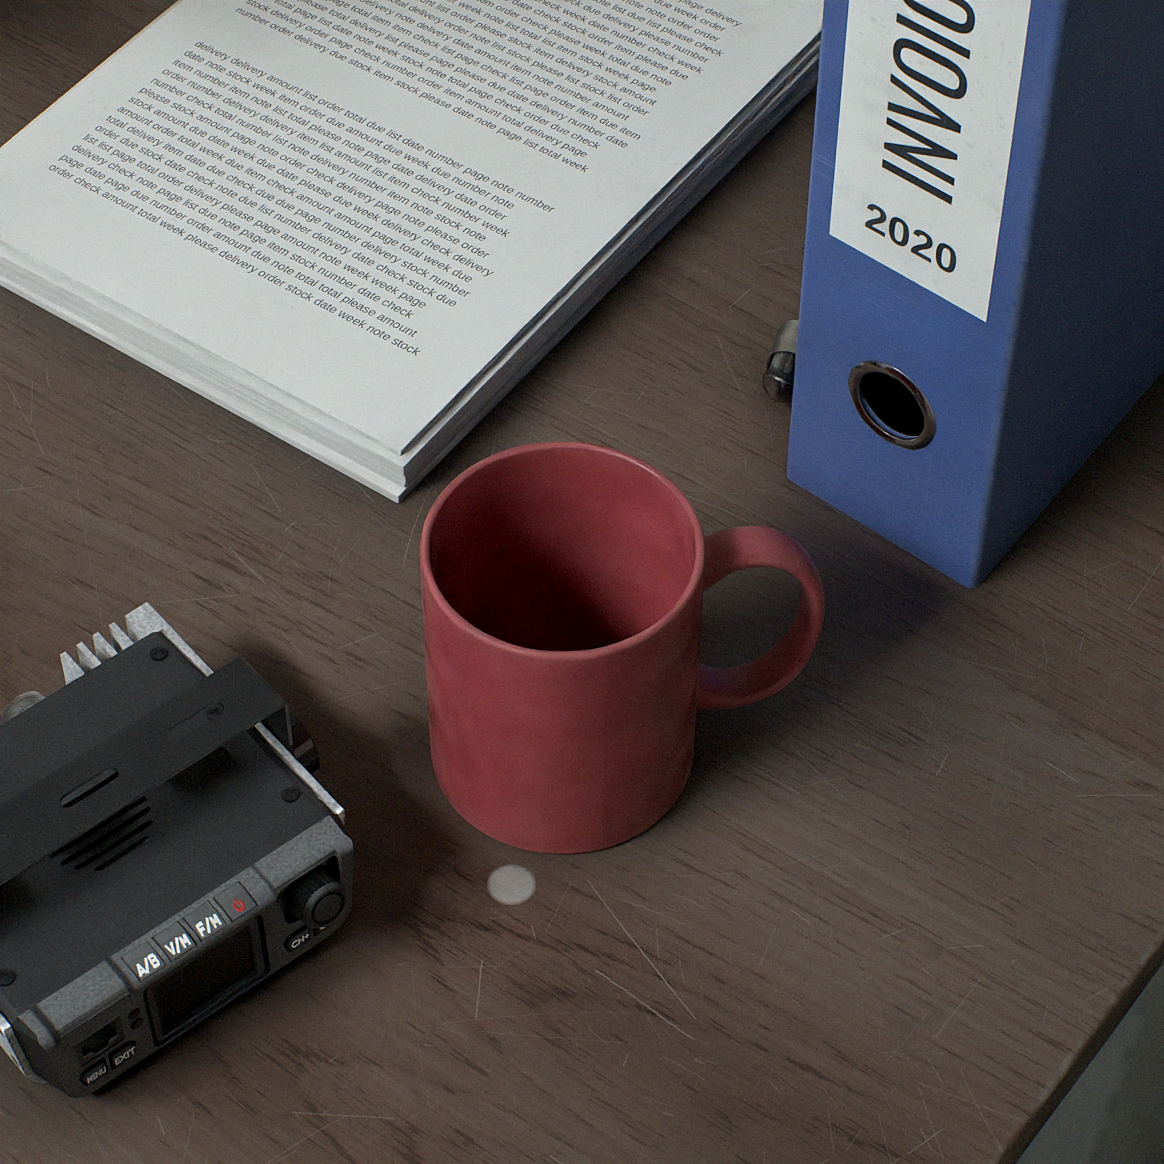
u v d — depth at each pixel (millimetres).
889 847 897
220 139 1063
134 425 1006
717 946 875
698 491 988
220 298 1011
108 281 1016
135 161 1055
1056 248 861
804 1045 853
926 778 913
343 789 911
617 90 1079
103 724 872
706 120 1069
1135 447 1001
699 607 850
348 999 863
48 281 1024
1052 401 931
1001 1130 835
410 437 970
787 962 871
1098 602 958
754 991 865
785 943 876
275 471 993
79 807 829
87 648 892
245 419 1007
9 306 1043
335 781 913
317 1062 849
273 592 960
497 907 884
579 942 876
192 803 854
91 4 1150
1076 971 869
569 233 1031
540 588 919
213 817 851
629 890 887
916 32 814
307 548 972
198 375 1012
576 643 941
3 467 994
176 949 823
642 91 1079
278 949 855
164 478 991
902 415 1010
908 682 937
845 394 941
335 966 870
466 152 1057
